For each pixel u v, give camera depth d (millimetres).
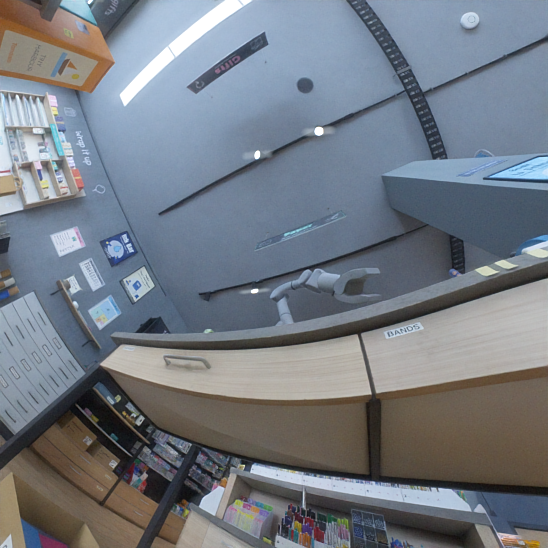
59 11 518
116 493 1122
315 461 269
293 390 250
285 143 2030
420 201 1035
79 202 2754
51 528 185
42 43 463
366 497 547
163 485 1642
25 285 1767
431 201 893
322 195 2002
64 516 217
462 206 611
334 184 1903
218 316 3208
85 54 626
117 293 2777
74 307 2014
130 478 1344
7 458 240
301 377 267
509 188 334
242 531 636
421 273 1576
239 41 1831
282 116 1947
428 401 134
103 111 3112
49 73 610
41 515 190
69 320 2049
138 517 1081
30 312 1255
